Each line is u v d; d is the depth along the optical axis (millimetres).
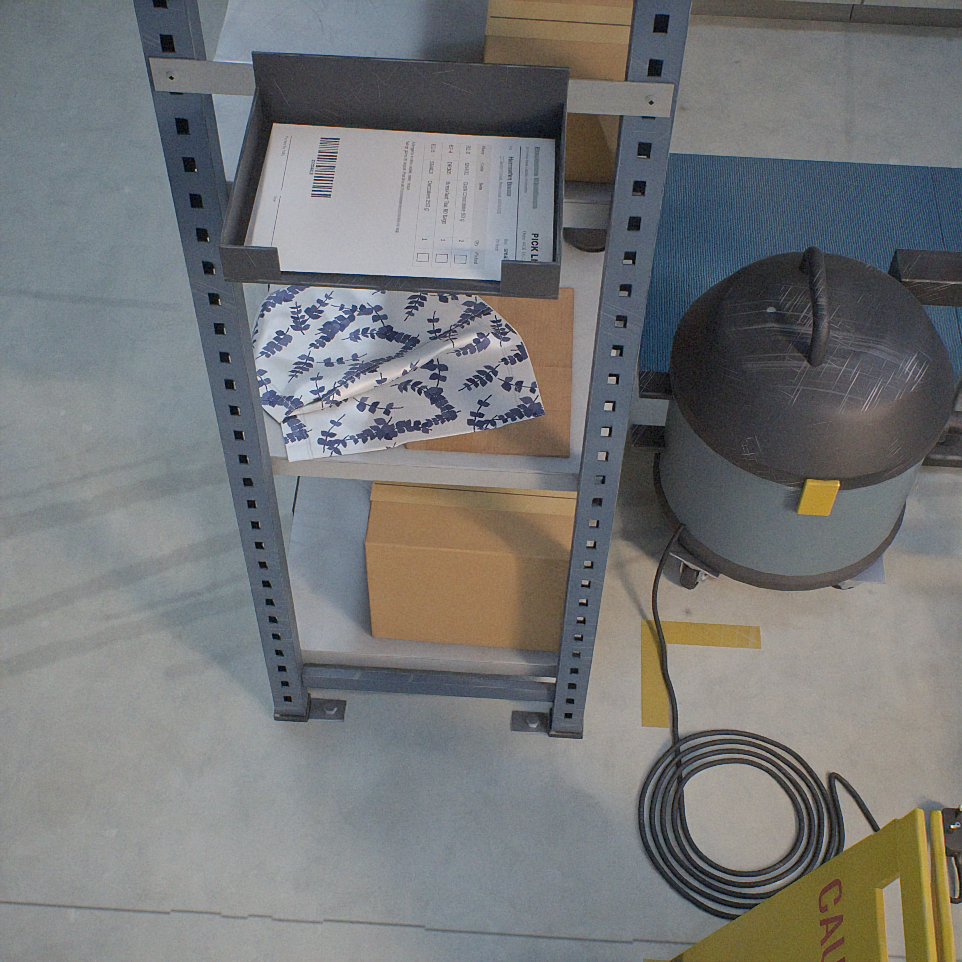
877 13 2779
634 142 1119
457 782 1856
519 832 1818
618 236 1197
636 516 2105
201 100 1112
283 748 1880
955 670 1964
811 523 1828
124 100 2630
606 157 1197
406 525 1686
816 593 2033
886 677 1956
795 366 1726
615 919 1754
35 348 2277
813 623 2004
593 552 1561
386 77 1081
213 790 1844
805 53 2741
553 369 1592
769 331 1750
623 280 1237
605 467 1442
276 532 1578
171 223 2446
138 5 1047
